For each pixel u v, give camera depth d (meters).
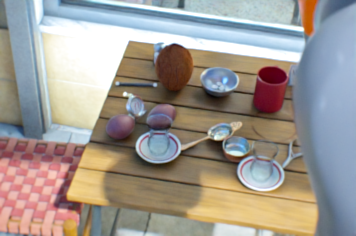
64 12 2.287
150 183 1.457
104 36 2.245
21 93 2.387
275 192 1.454
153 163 1.507
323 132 0.506
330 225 0.575
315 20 0.732
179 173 1.486
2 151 1.902
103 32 2.251
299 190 1.462
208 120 1.634
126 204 1.409
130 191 1.435
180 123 1.620
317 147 0.519
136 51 1.853
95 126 1.596
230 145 1.562
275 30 2.202
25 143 1.938
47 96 2.499
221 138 1.580
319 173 0.537
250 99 1.707
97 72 2.389
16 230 1.704
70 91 2.475
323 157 0.521
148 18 2.245
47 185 1.814
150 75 1.768
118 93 1.701
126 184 1.451
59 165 1.874
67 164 1.877
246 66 1.821
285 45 2.201
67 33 2.268
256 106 1.674
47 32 2.282
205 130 1.604
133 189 1.440
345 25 0.496
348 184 0.523
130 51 1.851
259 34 2.199
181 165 1.506
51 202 1.763
